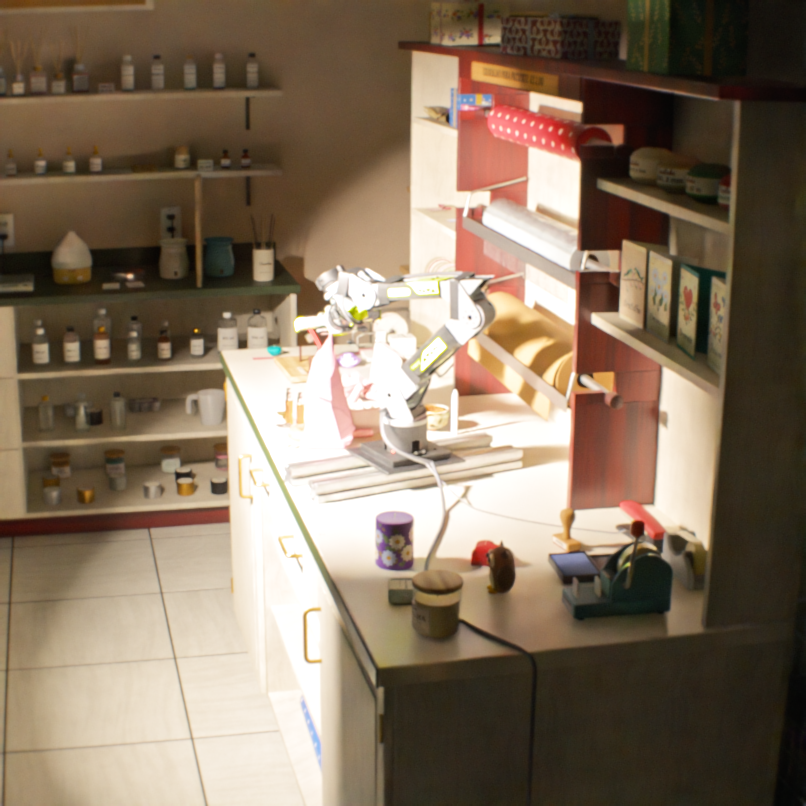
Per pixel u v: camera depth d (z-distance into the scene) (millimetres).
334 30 5359
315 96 5409
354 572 2539
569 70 2673
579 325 2752
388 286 2934
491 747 2279
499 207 3360
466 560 2599
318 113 5430
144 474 5493
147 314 5456
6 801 3388
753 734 2403
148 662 4171
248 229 5484
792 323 2208
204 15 5226
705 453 2642
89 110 5217
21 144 5188
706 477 2643
